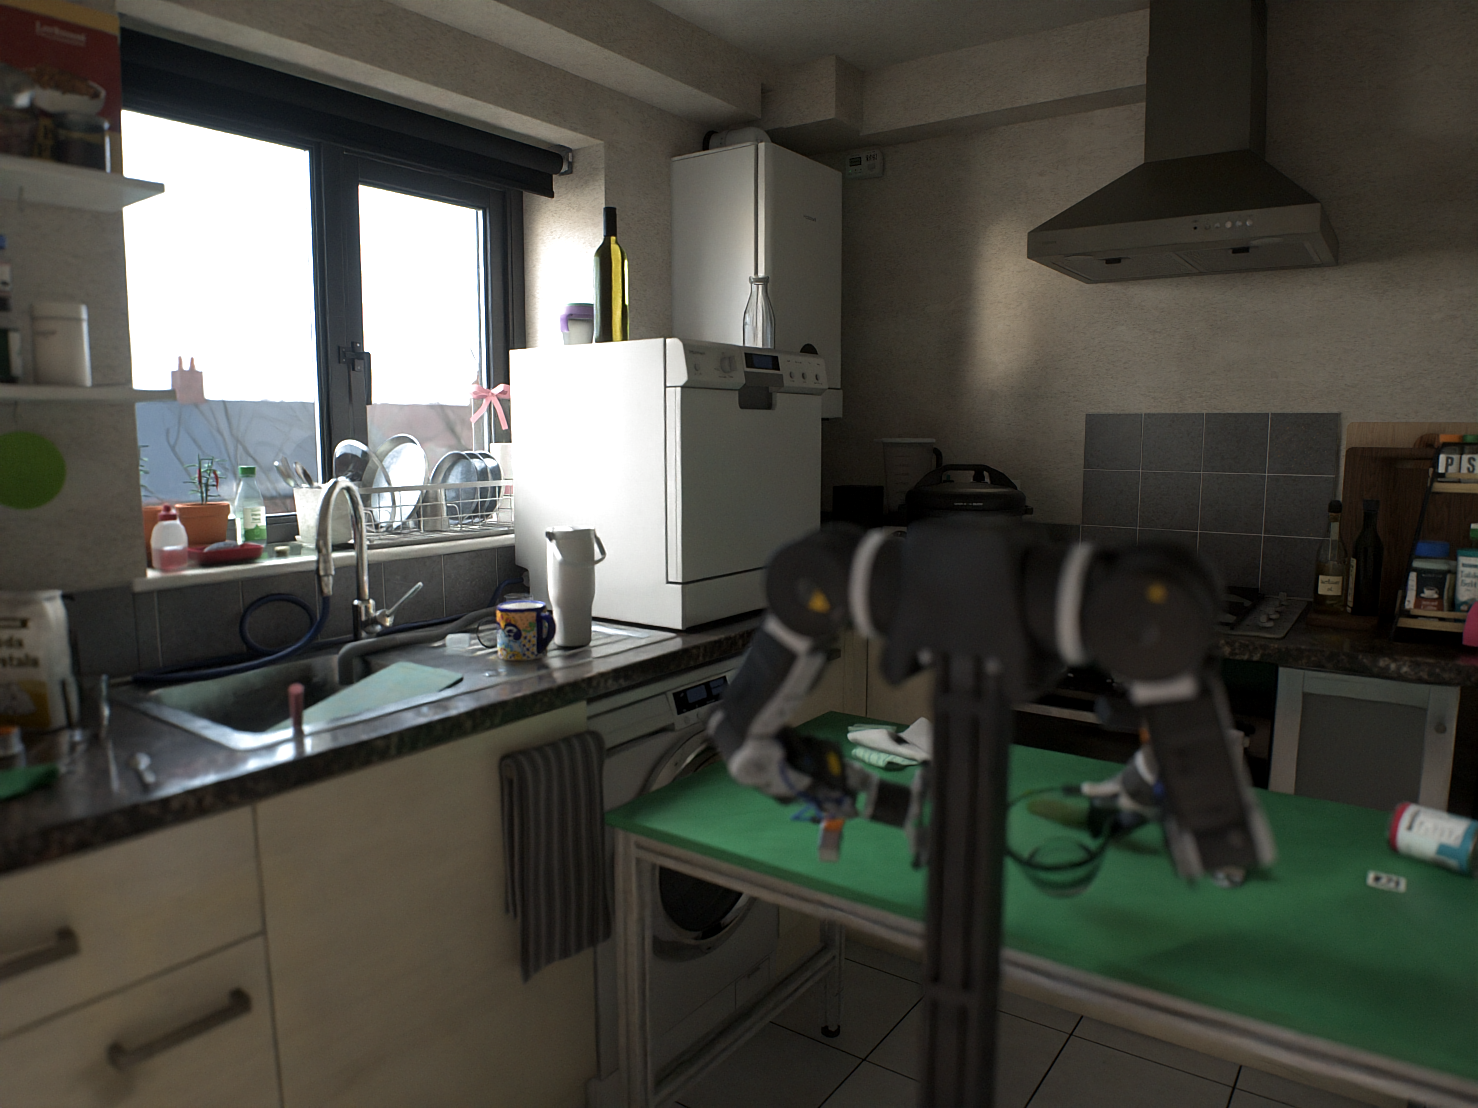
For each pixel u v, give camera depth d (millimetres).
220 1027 1185
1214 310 2429
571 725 1660
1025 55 2497
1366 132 2193
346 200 2233
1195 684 791
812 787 1149
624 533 2063
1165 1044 2076
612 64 2291
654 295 2654
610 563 2096
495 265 2603
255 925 1217
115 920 1077
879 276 2961
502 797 1533
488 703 1487
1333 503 2066
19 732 1228
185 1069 1151
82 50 1433
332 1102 1323
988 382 2797
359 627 1850
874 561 908
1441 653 1783
